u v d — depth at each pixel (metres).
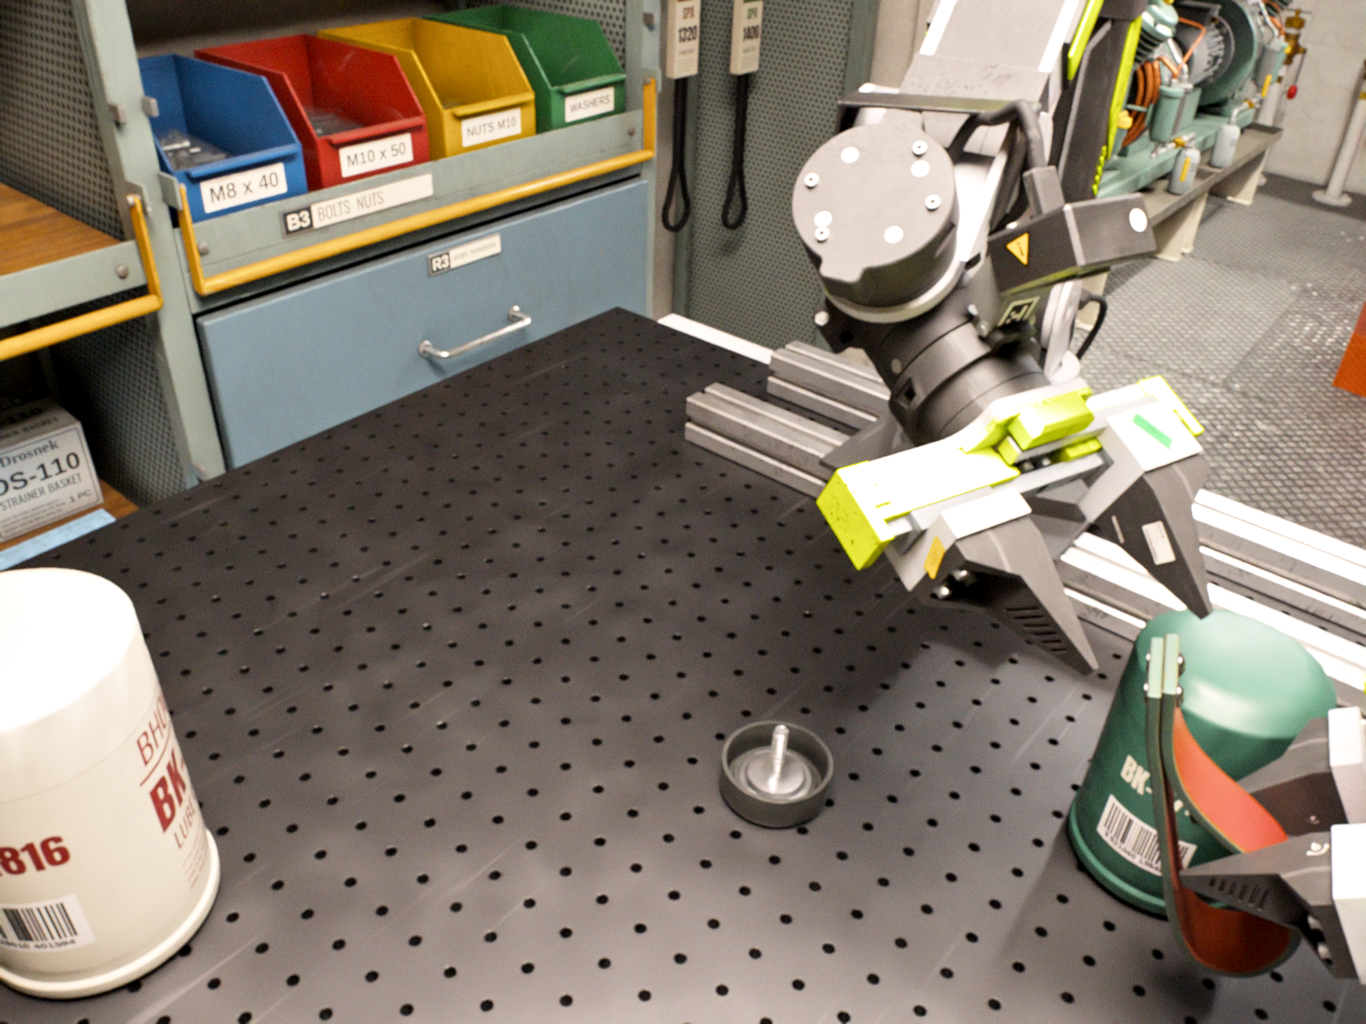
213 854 0.526
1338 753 0.420
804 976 0.498
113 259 1.005
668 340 1.070
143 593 0.712
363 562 0.750
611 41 1.502
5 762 0.392
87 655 0.413
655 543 0.782
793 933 0.518
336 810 0.569
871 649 0.699
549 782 0.591
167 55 1.206
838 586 0.748
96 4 0.906
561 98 1.391
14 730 0.388
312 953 0.498
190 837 0.489
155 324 1.075
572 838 0.560
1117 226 0.378
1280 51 3.766
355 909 0.519
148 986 0.479
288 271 1.160
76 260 0.978
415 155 1.249
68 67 1.003
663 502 0.827
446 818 0.567
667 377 1.003
